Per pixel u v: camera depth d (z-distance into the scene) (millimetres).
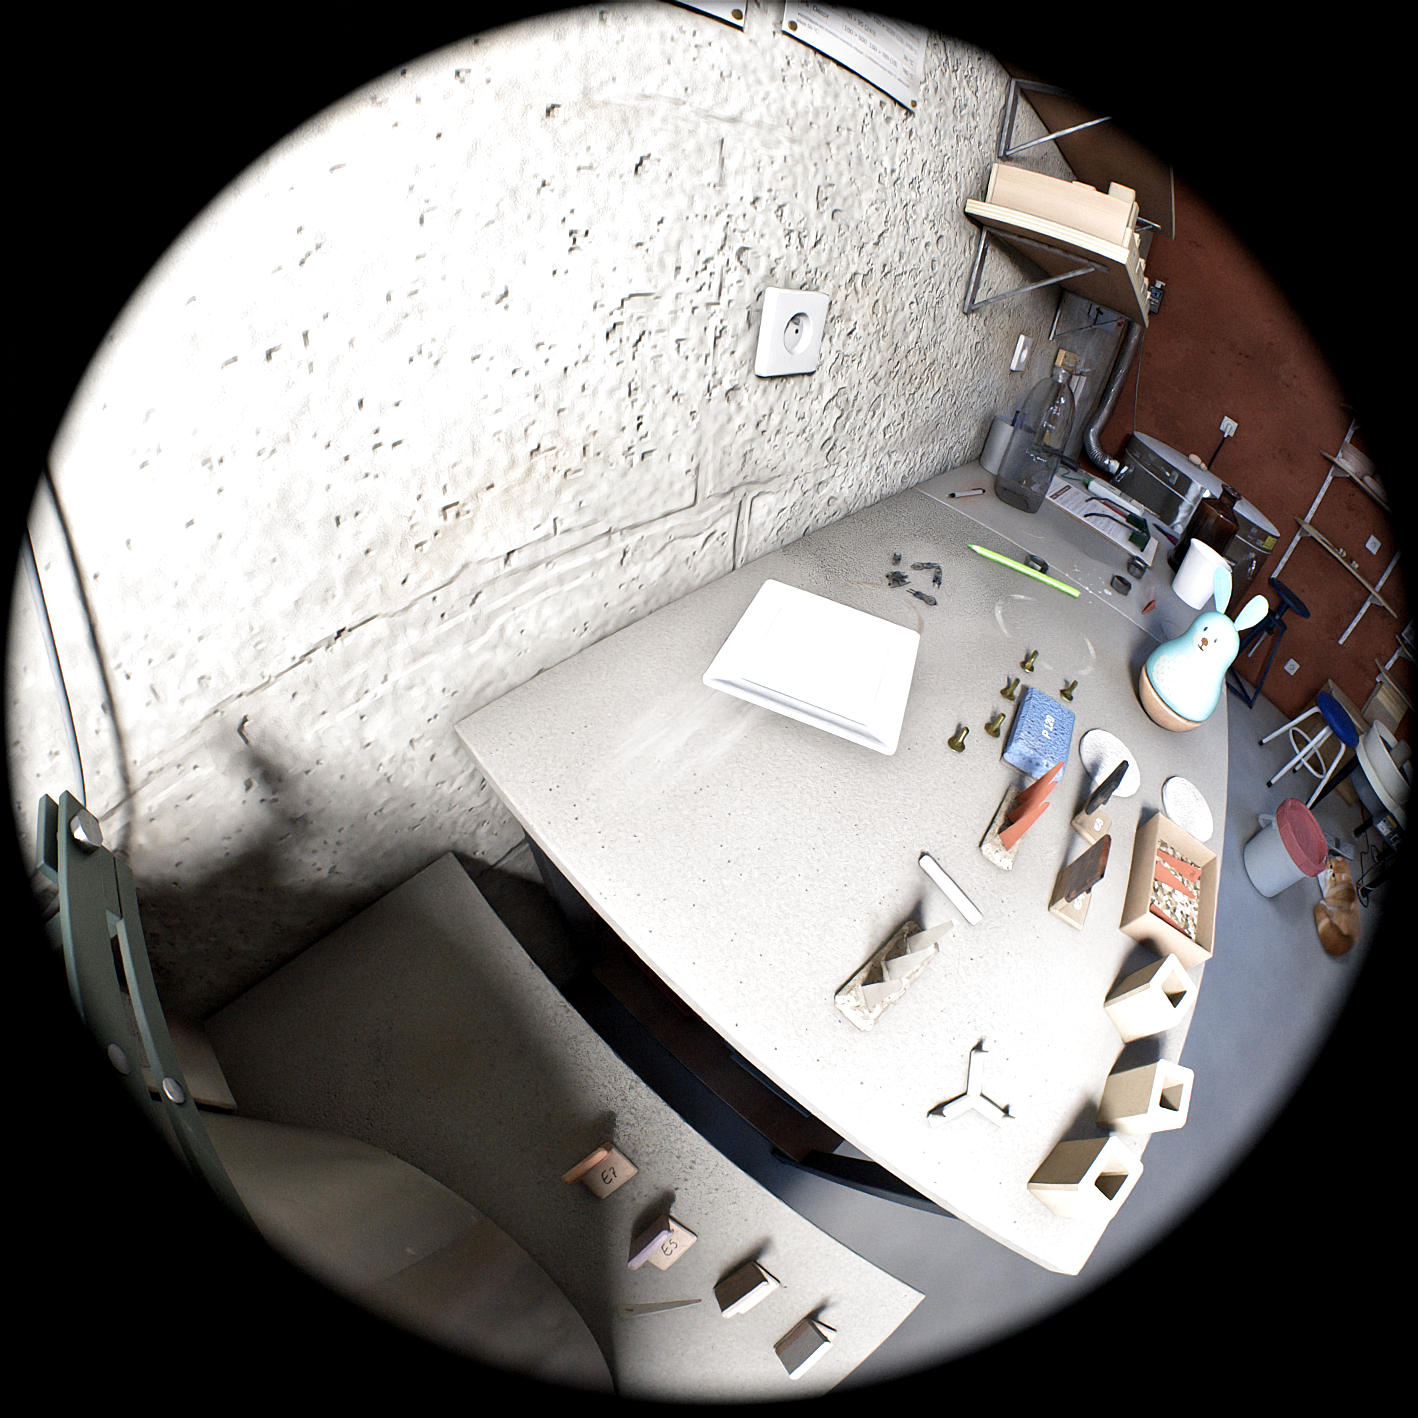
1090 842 360
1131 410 2015
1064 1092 231
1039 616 578
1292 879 1068
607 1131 321
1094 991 278
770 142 244
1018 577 635
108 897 104
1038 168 455
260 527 199
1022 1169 199
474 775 444
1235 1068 788
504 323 236
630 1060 910
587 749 387
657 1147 316
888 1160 213
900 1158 212
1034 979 287
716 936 303
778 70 193
